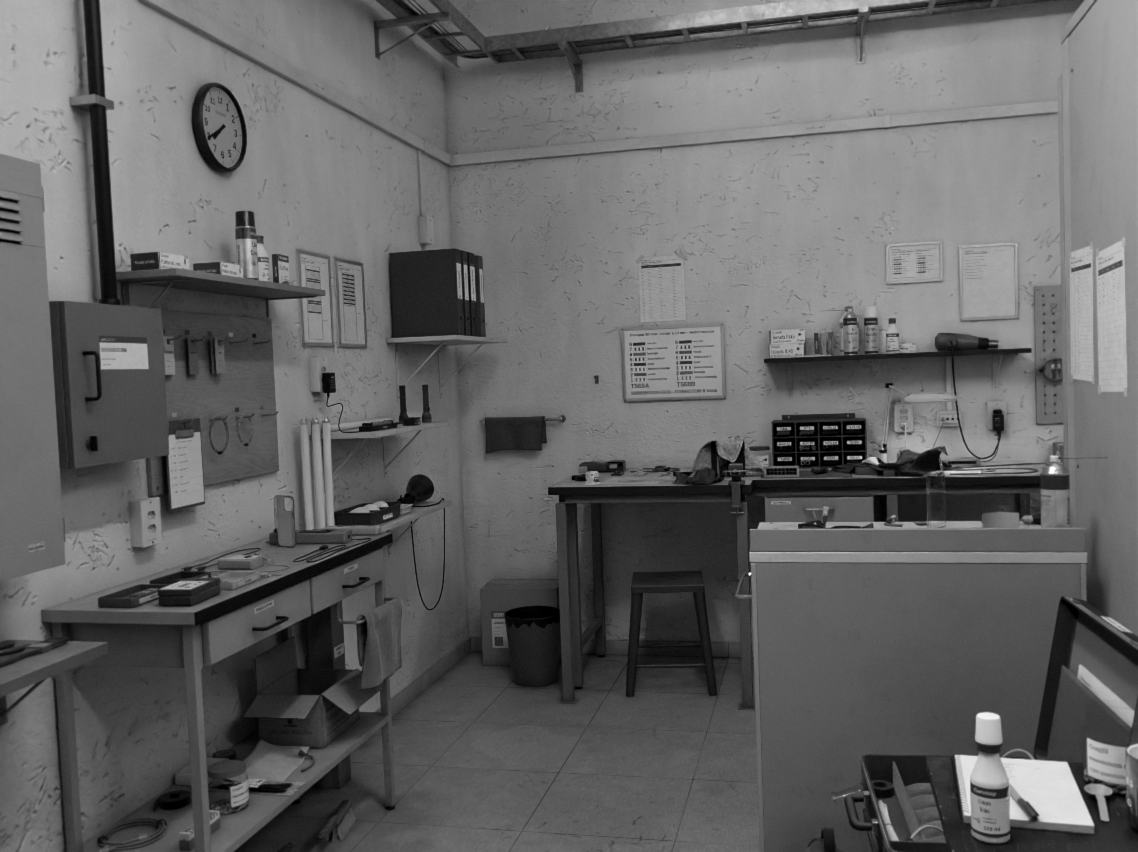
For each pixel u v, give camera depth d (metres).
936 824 1.902
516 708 4.190
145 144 2.709
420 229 4.568
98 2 2.441
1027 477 3.929
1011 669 2.221
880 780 2.118
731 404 4.739
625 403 4.849
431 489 4.154
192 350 2.833
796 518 4.139
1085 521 2.390
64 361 2.228
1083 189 2.327
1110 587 2.199
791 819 2.346
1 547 1.991
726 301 4.718
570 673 4.233
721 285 4.719
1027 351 4.208
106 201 2.454
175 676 2.773
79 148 2.464
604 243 4.829
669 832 3.016
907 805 1.939
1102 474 2.236
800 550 2.307
